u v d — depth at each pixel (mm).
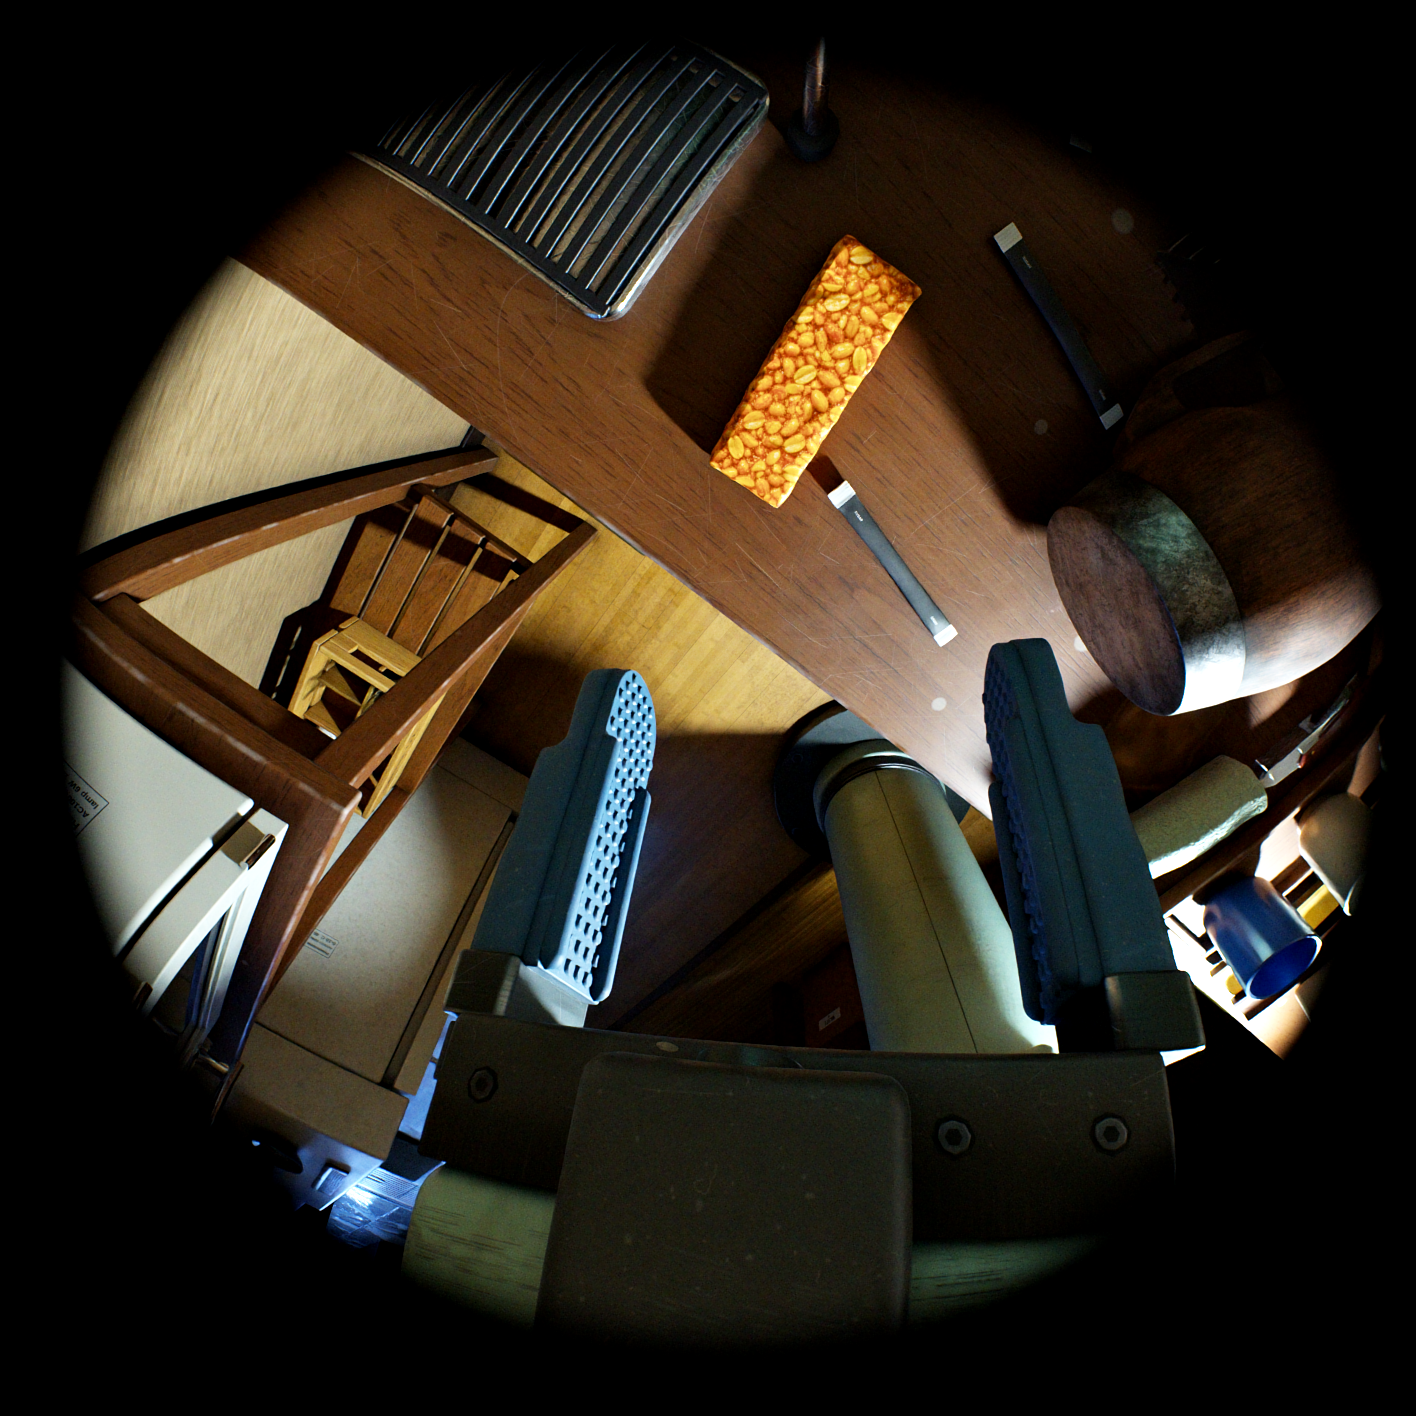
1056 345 263
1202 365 243
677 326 264
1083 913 81
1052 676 110
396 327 262
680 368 273
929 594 324
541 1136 68
